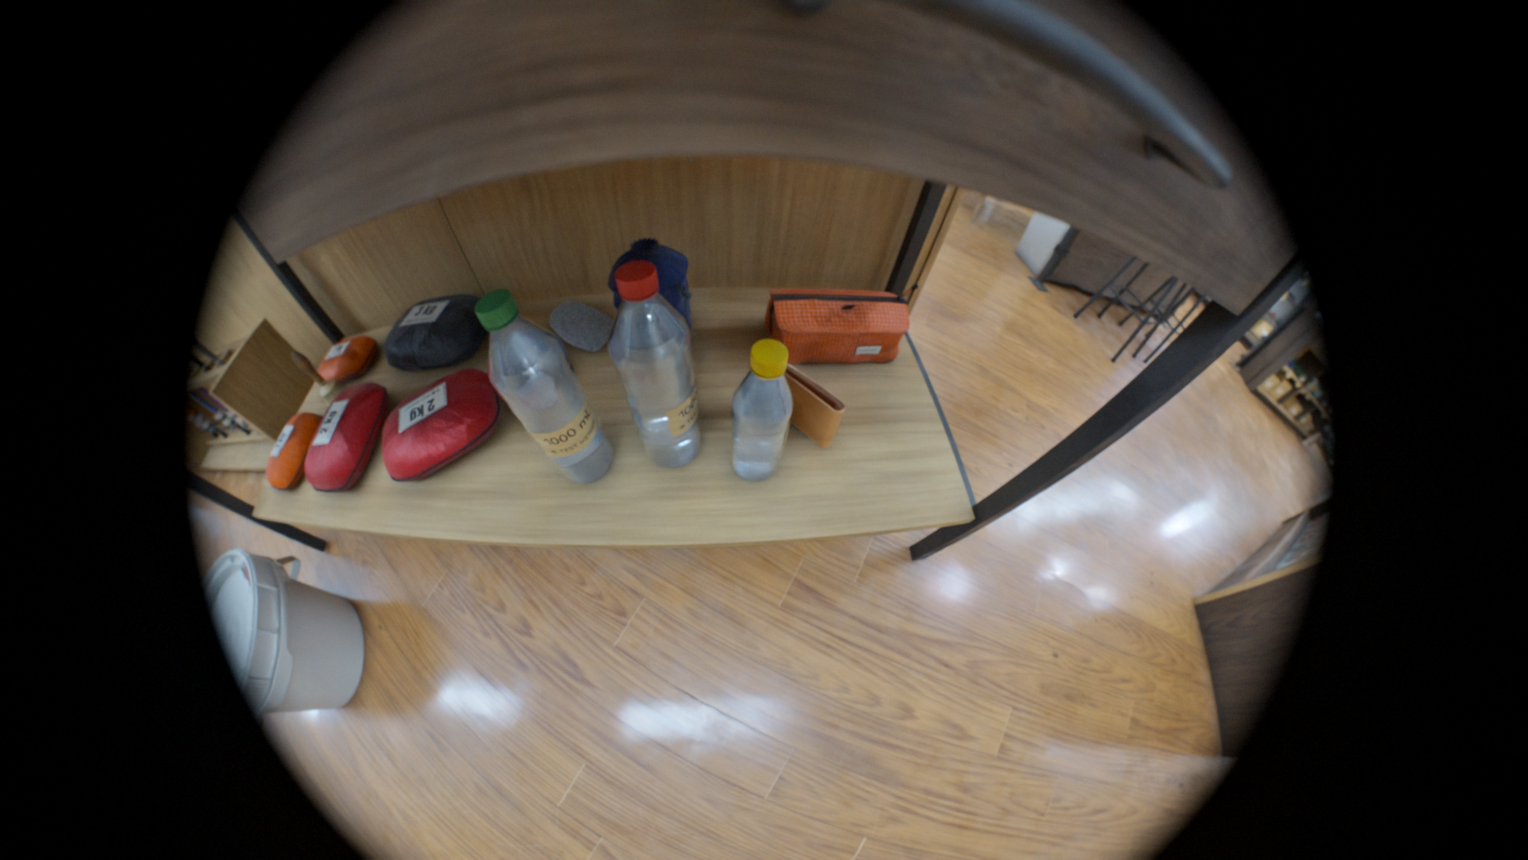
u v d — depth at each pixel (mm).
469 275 587
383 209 66
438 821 293
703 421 510
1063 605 592
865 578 619
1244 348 1832
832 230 621
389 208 67
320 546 488
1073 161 73
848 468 488
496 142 64
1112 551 660
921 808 399
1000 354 988
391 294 562
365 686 385
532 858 302
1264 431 1101
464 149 62
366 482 401
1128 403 226
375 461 421
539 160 72
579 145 71
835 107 69
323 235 63
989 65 54
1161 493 765
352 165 51
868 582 615
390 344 463
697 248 636
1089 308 1290
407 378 514
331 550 503
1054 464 319
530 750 409
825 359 574
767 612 578
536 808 355
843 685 519
